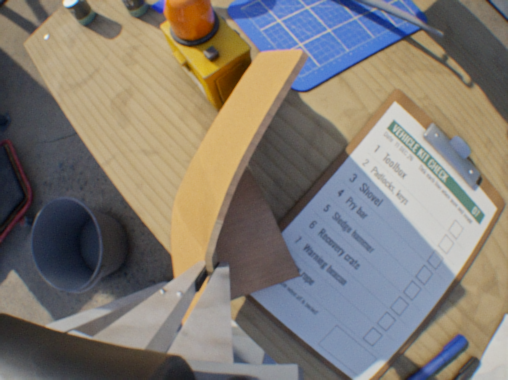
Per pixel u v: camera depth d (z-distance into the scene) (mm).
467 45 393
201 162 249
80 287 875
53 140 1261
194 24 276
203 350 97
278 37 401
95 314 577
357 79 390
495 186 359
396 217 357
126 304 715
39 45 431
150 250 1166
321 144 379
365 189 363
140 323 112
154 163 385
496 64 387
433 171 362
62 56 422
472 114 376
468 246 345
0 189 1124
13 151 1174
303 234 359
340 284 348
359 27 399
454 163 354
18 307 1149
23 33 1393
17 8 1444
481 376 311
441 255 346
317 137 380
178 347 98
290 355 342
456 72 387
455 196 356
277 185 374
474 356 323
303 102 388
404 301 340
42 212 927
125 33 419
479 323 331
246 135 171
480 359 321
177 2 251
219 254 314
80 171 1229
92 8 418
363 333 337
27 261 1181
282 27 403
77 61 417
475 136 371
